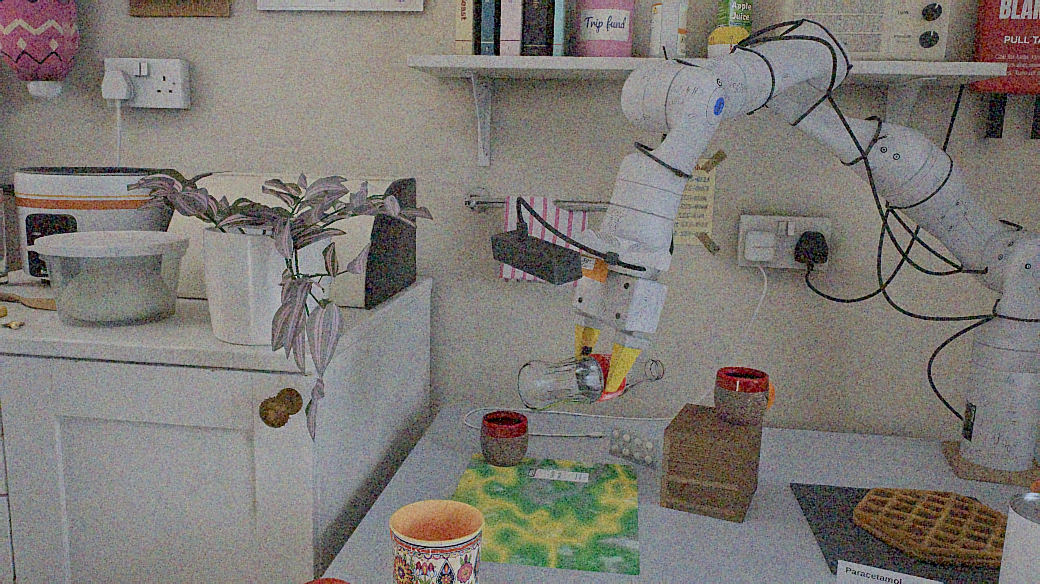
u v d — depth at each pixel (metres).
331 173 1.492
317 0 1.432
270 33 1.464
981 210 1.144
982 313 1.381
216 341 0.968
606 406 1.497
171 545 0.999
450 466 1.141
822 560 0.906
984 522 0.971
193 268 1.206
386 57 1.443
